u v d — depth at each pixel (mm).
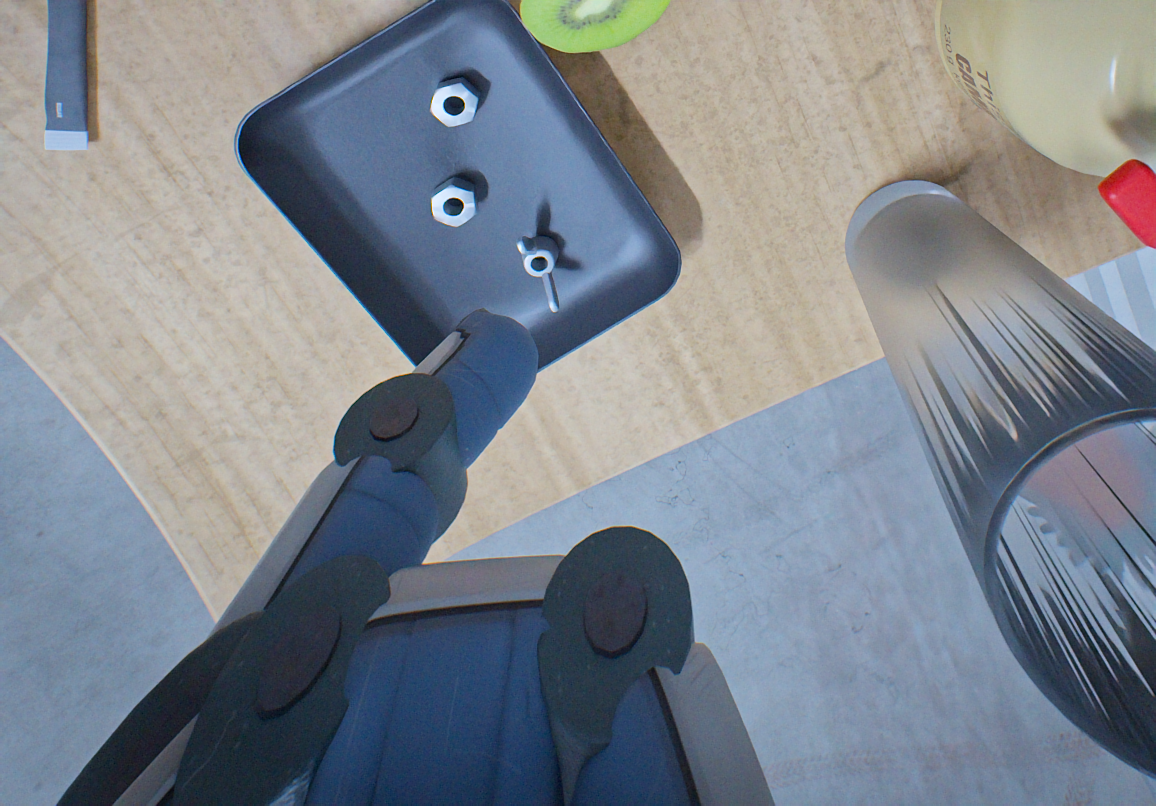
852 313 368
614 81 324
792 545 1578
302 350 340
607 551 80
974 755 1724
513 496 373
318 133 312
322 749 73
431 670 74
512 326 123
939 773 1724
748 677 1639
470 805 72
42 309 322
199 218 319
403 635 76
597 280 342
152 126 307
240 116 310
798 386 375
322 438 352
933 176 353
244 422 346
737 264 354
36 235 314
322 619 79
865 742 1697
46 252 316
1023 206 362
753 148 339
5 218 311
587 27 288
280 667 77
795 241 354
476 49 311
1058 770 1741
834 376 376
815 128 340
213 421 344
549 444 367
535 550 1510
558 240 337
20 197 309
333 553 92
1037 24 267
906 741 1706
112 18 295
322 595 81
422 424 106
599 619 75
